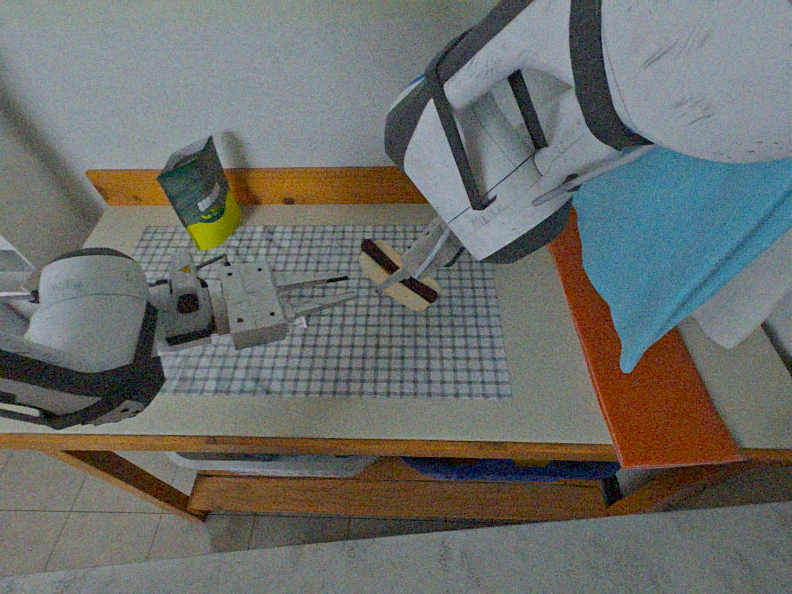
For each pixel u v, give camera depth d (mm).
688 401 651
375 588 519
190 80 779
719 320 557
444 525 1342
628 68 181
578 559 528
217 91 793
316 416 671
